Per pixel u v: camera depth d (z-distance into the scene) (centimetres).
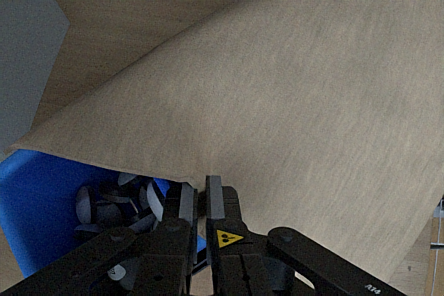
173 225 11.7
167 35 35.5
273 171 17.4
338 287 9.2
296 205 17.1
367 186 17.9
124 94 17.5
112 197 26.1
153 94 17.1
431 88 18.6
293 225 17.1
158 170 14.3
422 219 19.0
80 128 16.8
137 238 11.9
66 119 17.7
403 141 18.2
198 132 16.5
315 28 19.3
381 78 18.5
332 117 18.1
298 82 18.6
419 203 18.8
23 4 27.4
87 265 9.8
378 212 18.3
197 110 17.1
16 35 27.6
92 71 34.5
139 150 15.0
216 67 18.1
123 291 11.4
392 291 8.9
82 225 23.5
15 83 29.0
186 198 13.8
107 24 36.0
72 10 36.7
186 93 17.2
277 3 19.9
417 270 28.8
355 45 19.0
